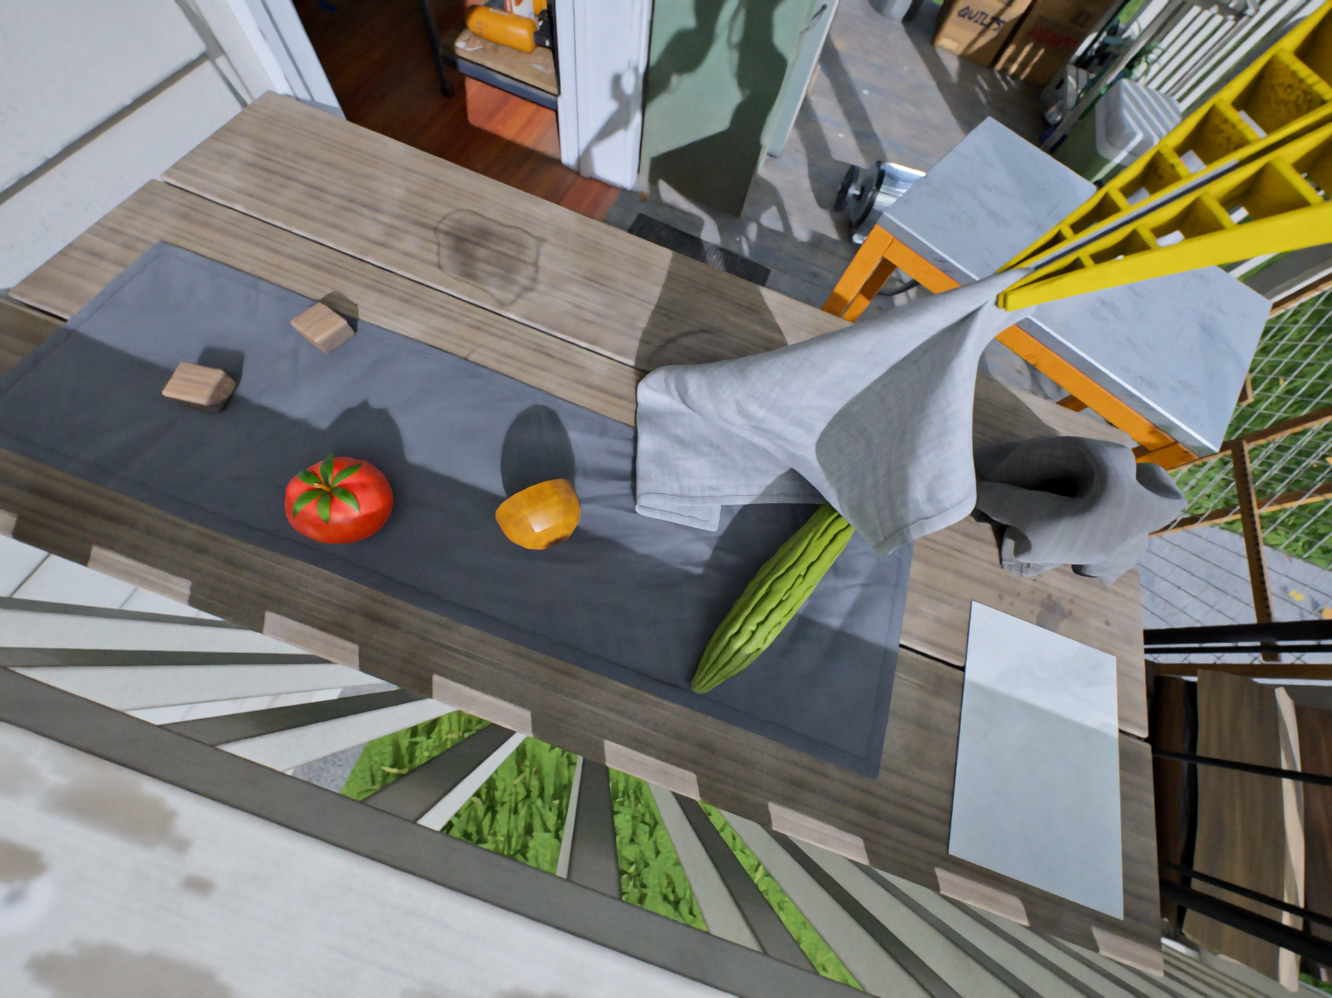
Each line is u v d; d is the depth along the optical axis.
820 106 1.903
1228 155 0.136
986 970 0.346
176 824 0.153
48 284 0.335
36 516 0.283
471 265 0.398
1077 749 0.329
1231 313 0.538
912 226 0.506
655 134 1.444
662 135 1.440
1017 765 0.318
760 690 0.310
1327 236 0.131
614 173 1.516
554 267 0.411
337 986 0.145
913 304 0.188
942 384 0.188
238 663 0.388
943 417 0.189
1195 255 0.142
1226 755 0.669
